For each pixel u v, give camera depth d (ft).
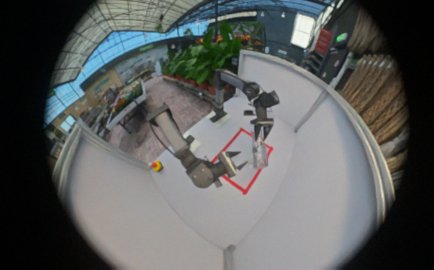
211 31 3.472
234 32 22.147
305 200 0.559
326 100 1.091
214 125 2.509
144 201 0.608
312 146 1.175
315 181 0.628
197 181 0.564
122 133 4.362
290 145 2.133
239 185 1.532
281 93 2.256
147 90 9.830
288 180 1.320
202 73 4.151
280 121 2.736
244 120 2.675
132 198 0.444
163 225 0.481
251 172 1.715
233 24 7.661
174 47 23.591
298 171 1.199
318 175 0.640
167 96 7.792
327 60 2.454
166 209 0.873
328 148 0.692
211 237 0.720
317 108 1.481
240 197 1.361
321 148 0.868
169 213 0.832
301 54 14.389
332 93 0.774
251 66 2.304
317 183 0.570
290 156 1.913
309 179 0.774
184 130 5.084
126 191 0.431
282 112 2.651
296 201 0.694
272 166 1.780
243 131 2.412
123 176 0.558
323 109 1.170
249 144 2.164
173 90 8.620
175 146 0.796
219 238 0.715
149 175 1.322
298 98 1.919
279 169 1.715
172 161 1.753
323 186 0.442
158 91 8.922
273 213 0.883
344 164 0.294
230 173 0.813
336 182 0.292
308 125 1.738
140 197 0.600
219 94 1.847
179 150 0.785
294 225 0.367
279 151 2.027
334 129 0.676
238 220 1.018
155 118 0.737
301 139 1.828
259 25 6.100
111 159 0.476
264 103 1.076
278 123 2.669
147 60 18.169
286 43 15.264
